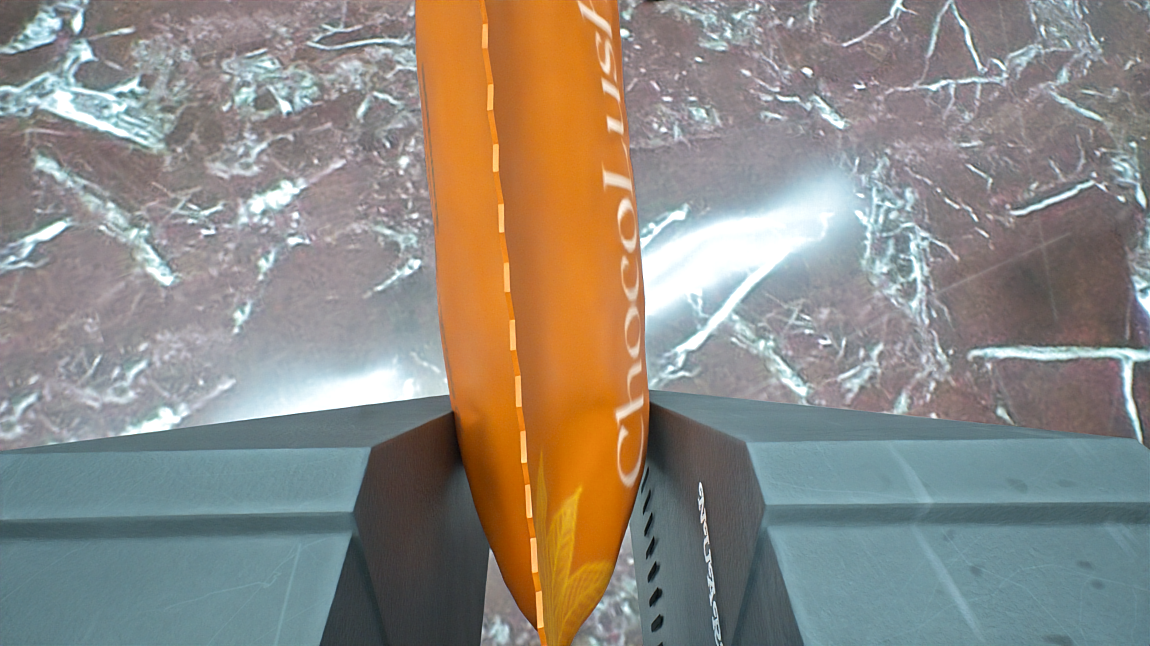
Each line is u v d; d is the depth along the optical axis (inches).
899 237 12.59
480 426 2.69
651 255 12.03
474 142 2.33
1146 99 14.00
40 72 11.92
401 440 2.05
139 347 10.76
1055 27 14.32
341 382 10.90
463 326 2.65
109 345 10.73
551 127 2.27
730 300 11.93
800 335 11.86
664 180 12.48
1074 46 14.22
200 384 10.69
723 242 12.23
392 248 11.62
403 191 11.93
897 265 12.42
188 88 12.10
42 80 11.88
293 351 10.97
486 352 2.45
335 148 12.04
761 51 13.48
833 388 11.64
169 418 10.51
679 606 2.75
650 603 3.56
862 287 12.23
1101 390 12.09
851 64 13.59
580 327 2.38
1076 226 13.00
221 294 11.12
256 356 10.89
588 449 2.46
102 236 11.21
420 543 2.31
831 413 2.65
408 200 11.89
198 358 10.80
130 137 11.74
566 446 2.36
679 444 2.71
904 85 13.57
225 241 11.38
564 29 2.38
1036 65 14.00
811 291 12.12
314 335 11.07
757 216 12.44
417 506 2.27
